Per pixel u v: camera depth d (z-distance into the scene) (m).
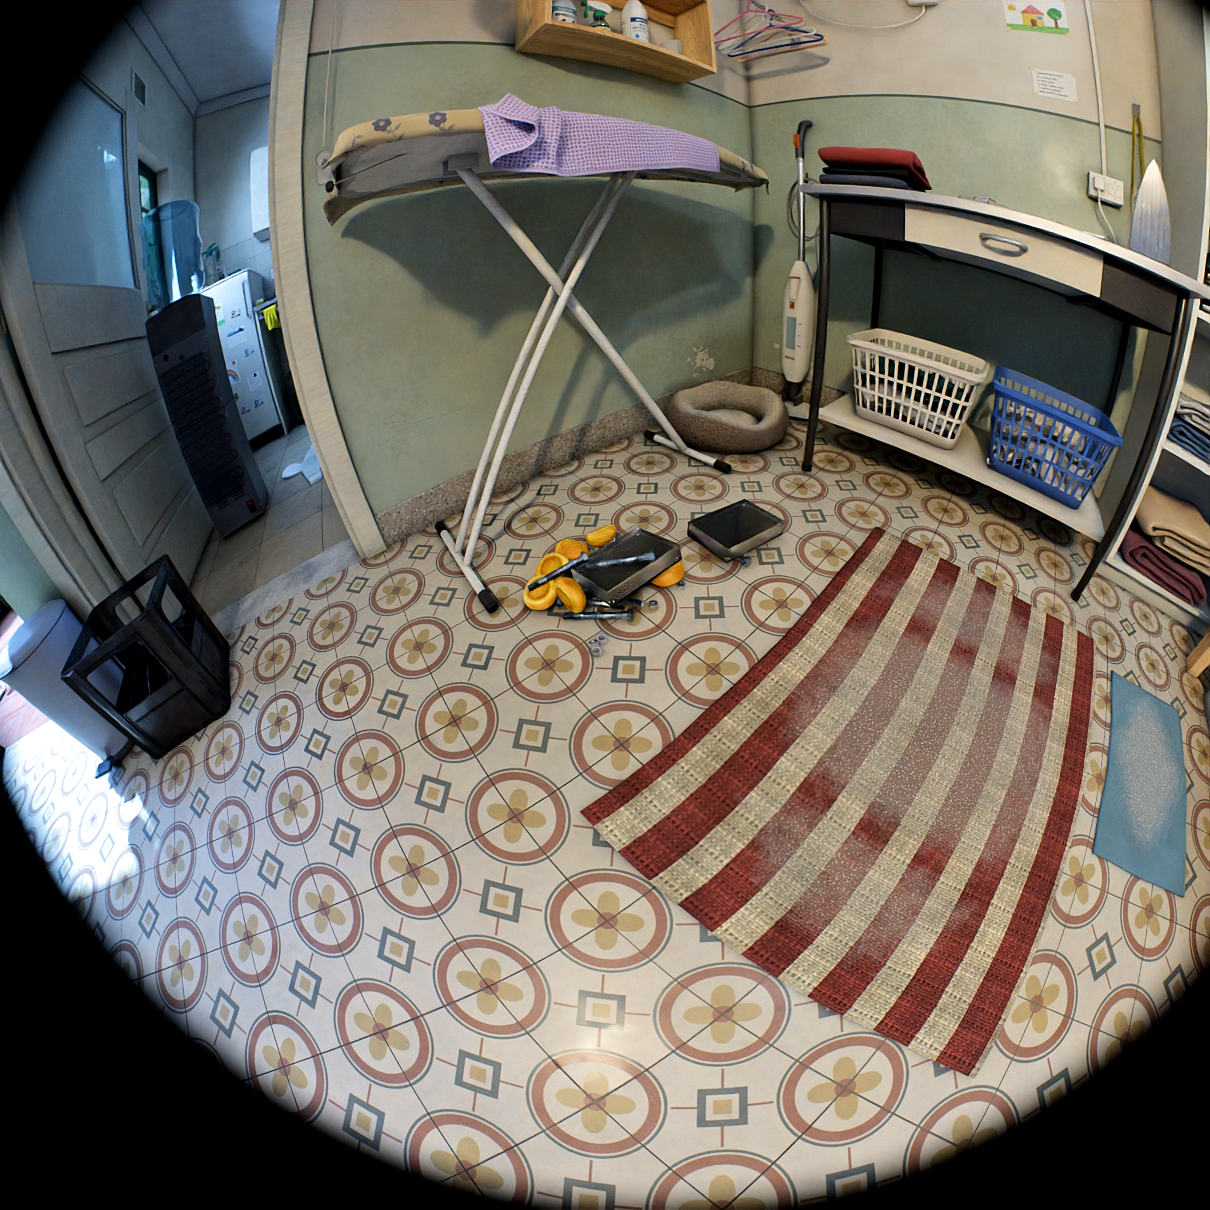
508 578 0.841
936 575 0.766
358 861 0.283
